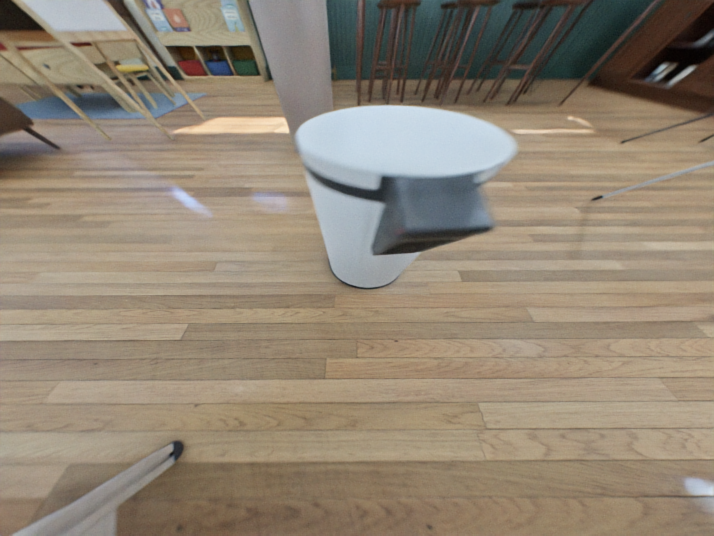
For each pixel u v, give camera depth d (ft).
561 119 4.881
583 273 1.827
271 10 1.914
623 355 1.370
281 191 2.744
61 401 1.204
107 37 3.095
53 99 6.221
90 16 2.934
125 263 1.908
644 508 0.934
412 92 6.927
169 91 6.281
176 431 1.115
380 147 0.492
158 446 1.073
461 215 0.436
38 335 1.462
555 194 2.690
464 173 0.468
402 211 0.432
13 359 1.359
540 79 8.584
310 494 0.963
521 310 1.588
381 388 1.246
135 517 0.918
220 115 5.126
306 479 0.995
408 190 0.448
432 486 0.980
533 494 0.963
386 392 1.232
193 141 3.953
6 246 2.057
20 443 1.082
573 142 3.905
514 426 1.128
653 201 2.580
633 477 0.999
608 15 6.851
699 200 2.596
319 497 0.957
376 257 0.979
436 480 0.993
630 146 3.773
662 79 6.022
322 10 2.034
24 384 1.261
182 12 6.474
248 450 1.063
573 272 1.835
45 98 6.310
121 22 3.325
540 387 1.248
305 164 0.627
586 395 1.221
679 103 5.531
